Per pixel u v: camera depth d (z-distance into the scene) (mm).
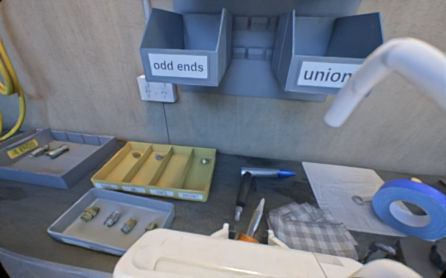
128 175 517
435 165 596
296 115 570
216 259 133
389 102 509
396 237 411
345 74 268
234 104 580
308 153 641
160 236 156
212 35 466
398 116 527
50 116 719
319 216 444
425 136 548
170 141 701
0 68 516
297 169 608
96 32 518
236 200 466
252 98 561
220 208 465
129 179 523
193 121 636
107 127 708
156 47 343
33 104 698
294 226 410
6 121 771
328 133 588
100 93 628
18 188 498
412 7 395
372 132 565
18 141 591
